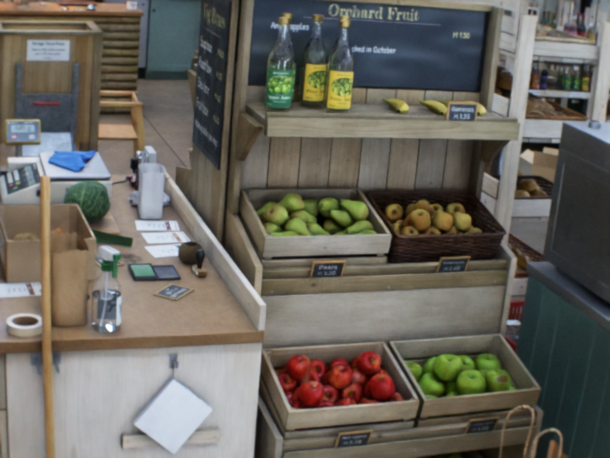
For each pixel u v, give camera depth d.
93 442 2.900
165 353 2.886
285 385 3.138
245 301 3.046
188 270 3.337
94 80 5.200
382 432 3.117
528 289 3.624
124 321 2.911
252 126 3.161
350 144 3.515
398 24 3.433
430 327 3.429
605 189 3.253
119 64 9.302
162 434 2.917
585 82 9.304
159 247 3.514
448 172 3.663
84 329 2.833
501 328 3.508
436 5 3.439
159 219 3.805
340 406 3.037
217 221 3.470
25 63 5.067
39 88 5.128
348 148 3.517
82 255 2.800
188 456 3.009
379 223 3.350
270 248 3.180
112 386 2.866
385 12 3.406
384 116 3.219
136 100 6.383
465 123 3.295
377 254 3.320
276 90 3.141
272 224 3.282
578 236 3.406
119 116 9.349
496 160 4.642
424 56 3.497
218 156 3.420
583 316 3.300
